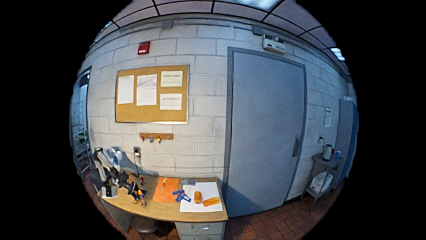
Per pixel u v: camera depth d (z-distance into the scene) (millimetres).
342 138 1394
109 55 1007
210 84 1216
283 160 1439
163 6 839
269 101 1306
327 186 1273
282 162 1442
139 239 764
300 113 1379
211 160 1326
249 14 1044
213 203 881
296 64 1285
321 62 1337
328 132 1519
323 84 1386
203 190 1099
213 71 1201
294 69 1291
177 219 707
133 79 1099
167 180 1207
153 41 1076
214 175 1356
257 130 1334
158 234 1019
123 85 1091
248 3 839
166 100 1175
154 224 830
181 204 880
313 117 1424
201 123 1259
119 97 1102
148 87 1134
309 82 1346
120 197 764
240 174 1388
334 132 1554
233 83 1236
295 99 1344
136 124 1182
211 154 1316
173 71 1143
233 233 1178
